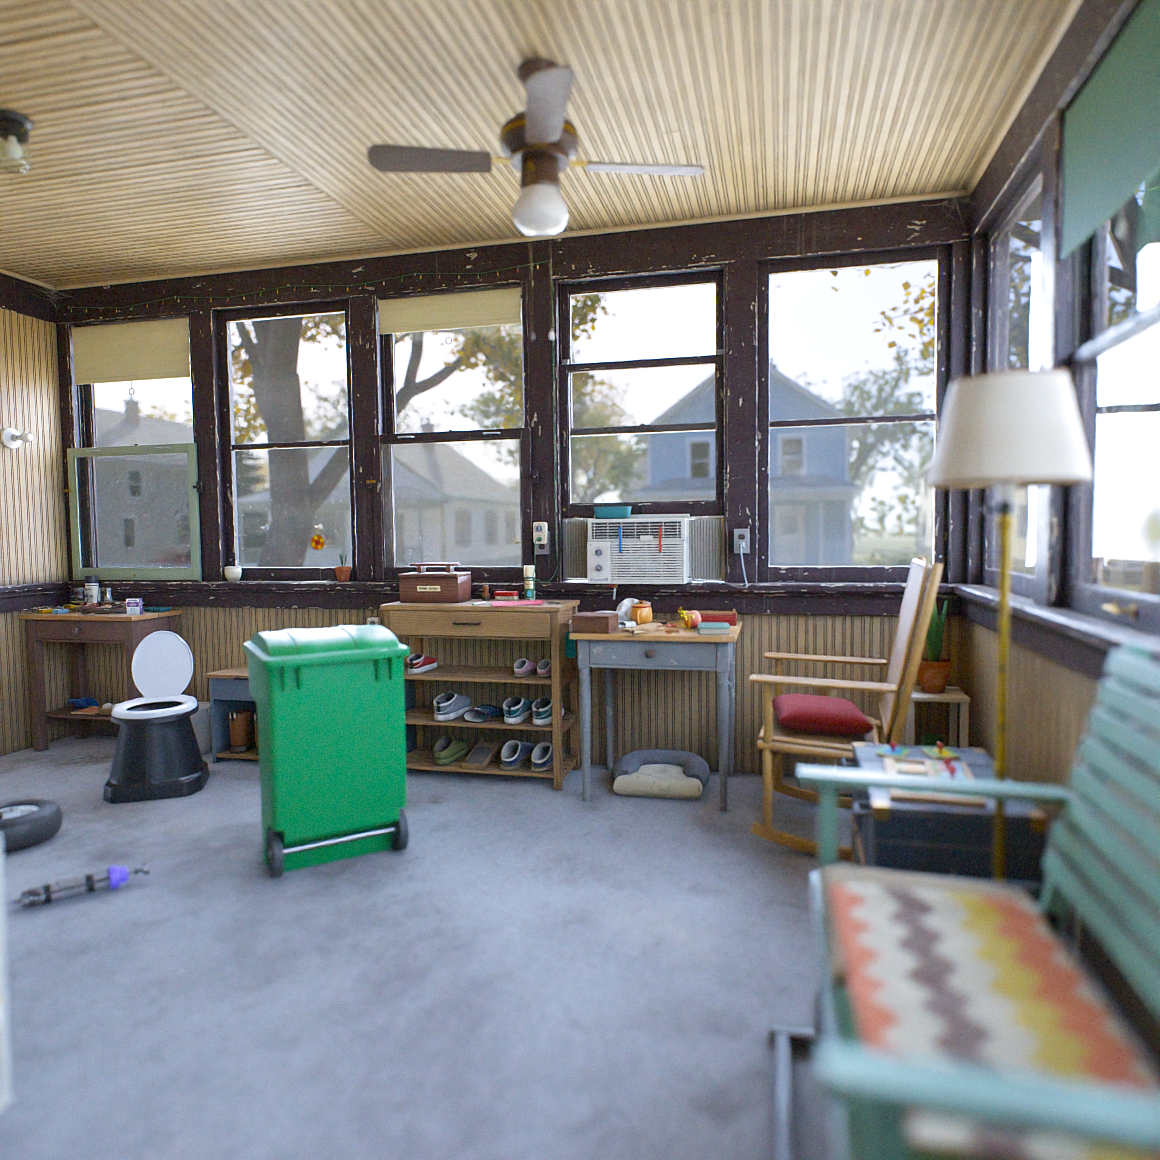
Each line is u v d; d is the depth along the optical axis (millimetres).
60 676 4668
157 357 4504
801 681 2811
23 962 2209
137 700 3807
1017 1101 726
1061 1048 1058
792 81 2597
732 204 3574
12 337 4376
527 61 2459
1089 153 2175
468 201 3499
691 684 3877
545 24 2290
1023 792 1590
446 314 4078
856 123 2872
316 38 2336
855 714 2946
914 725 3639
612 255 3840
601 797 3517
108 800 3522
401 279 4107
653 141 2985
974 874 1999
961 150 3090
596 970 2132
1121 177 1971
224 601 4453
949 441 1770
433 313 4095
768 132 2928
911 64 2512
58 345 4644
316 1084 1704
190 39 2341
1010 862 1977
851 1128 951
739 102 2719
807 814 3275
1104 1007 1153
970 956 1289
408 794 3591
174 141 2941
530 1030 1879
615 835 3076
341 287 4190
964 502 3535
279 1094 1675
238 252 4100
